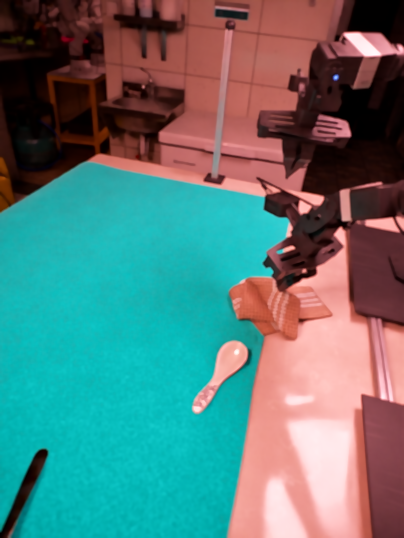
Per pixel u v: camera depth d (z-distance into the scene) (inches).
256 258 35.01
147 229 37.45
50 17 138.02
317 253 24.26
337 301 31.16
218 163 47.51
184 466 19.03
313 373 24.80
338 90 22.33
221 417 21.44
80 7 194.68
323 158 173.53
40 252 32.71
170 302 28.99
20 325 25.70
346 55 20.37
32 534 16.21
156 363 24.13
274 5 78.34
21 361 23.31
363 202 17.79
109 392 22.10
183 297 29.60
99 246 34.28
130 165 50.86
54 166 138.33
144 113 82.25
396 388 24.41
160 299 29.17
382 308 29.28
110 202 41.39
